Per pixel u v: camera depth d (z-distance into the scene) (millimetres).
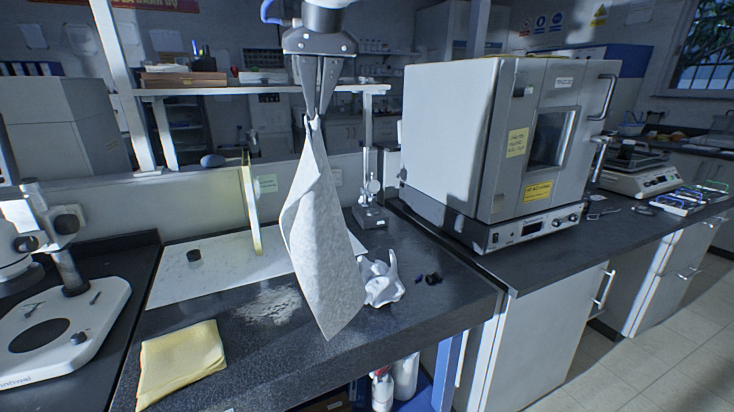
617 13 3147
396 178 1416
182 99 3567
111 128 1257
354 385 1085
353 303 631
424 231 1156
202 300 775
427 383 1116
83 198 928
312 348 632
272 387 569
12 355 583
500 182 831
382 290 739
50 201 896
